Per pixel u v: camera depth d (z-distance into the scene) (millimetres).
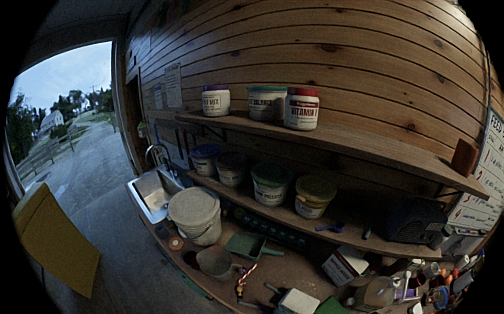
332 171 574
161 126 1264
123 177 2592
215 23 554
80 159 3220
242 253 680
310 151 597
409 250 258
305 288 475
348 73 393
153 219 820
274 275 561
